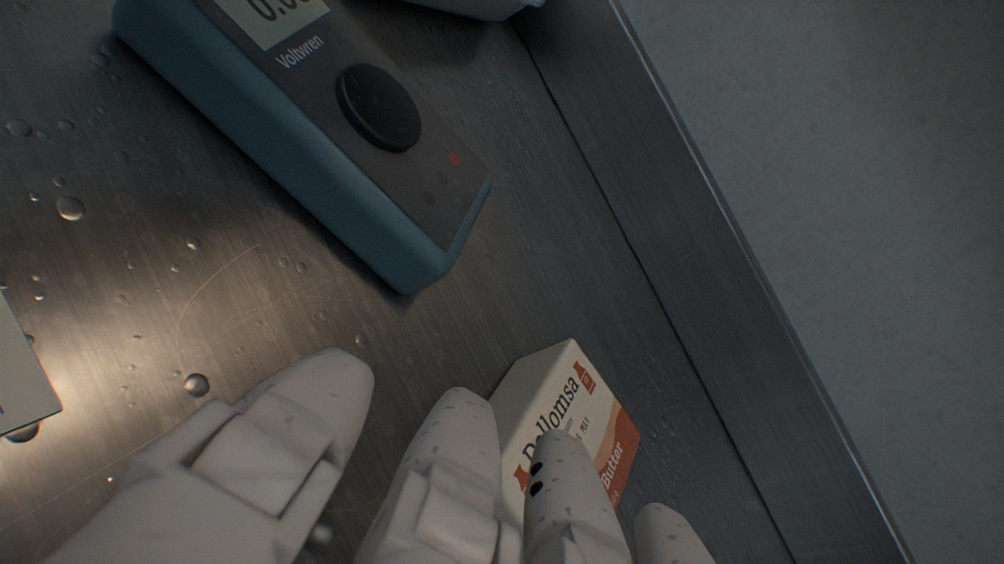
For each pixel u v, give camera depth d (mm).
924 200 415
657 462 368
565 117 480
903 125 412
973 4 376
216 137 225
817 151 445
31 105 179
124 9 197
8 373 147
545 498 80
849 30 416
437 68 367
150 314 180
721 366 456
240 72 204
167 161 205
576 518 74
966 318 417
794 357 424
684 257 452
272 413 58
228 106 212
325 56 234
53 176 176
